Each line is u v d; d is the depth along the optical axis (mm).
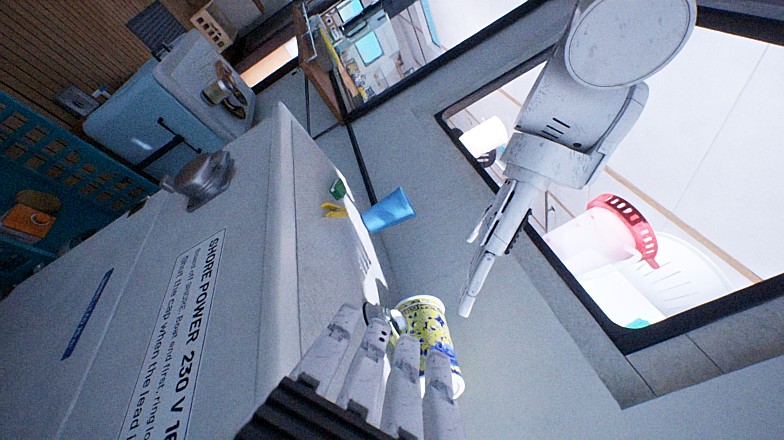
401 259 626
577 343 442
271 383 179
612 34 214
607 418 355
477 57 937
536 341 432
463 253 567
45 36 1152
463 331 486
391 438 78
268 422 63
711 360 372
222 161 391
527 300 469
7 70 968
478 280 325
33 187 867
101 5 1526
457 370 340
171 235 394
